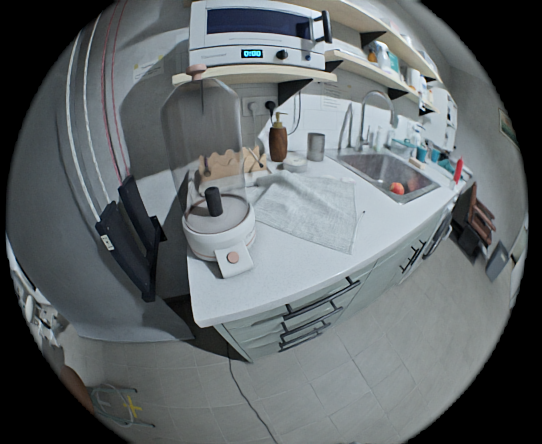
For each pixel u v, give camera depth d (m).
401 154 0.852
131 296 0.620
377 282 0.629
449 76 0.688
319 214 0.411
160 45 0.324
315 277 0.281
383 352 0.719
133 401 0.358
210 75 0.300
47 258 0.286
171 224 0.795
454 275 0.982
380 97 0.749
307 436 0.337
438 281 1.011
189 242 0.303
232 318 0.246
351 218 0.395
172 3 0.178
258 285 0.274
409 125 0.958
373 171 0.897
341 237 0.349
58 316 0.538
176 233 0.833
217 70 0.298
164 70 0.407
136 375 0.561
